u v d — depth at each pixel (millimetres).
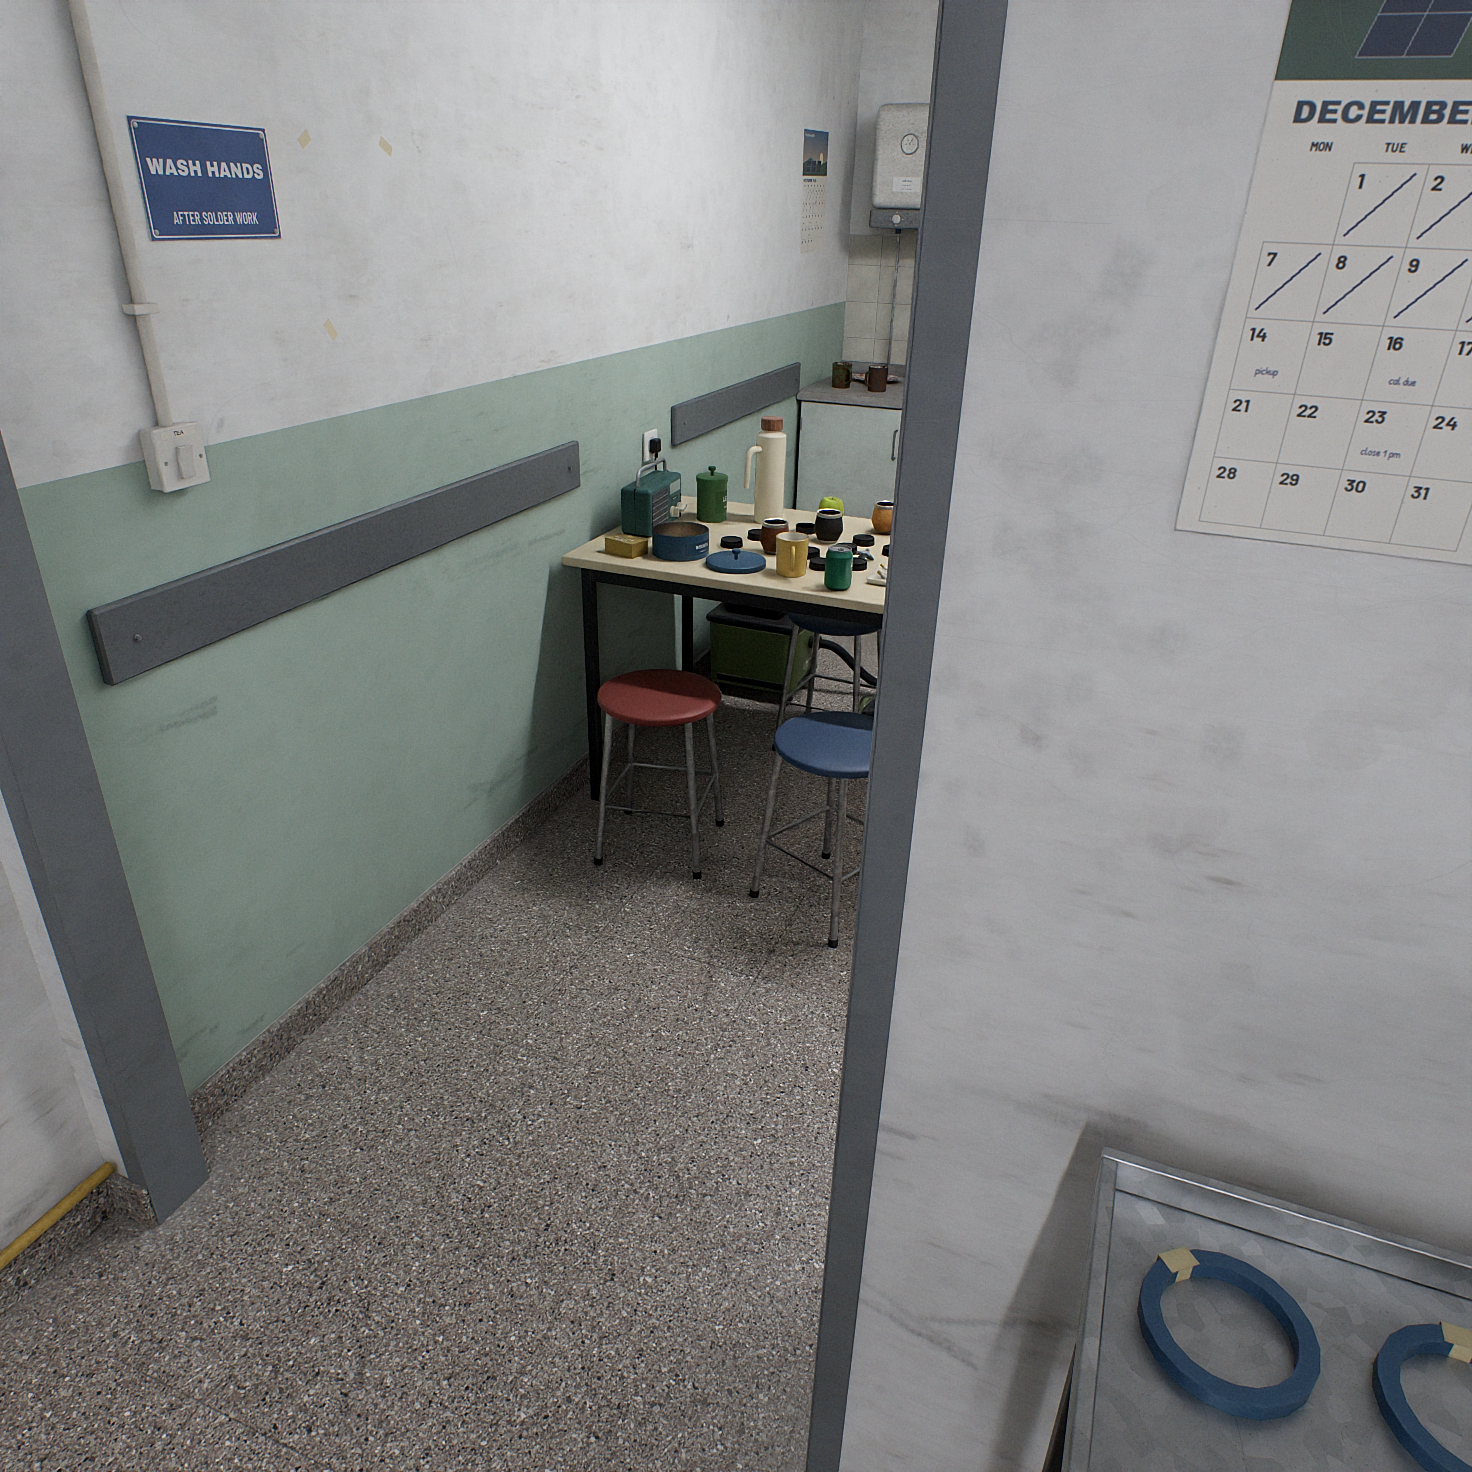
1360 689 739
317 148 1799
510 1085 2086
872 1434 1292
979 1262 1105
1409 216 622
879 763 902
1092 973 912
